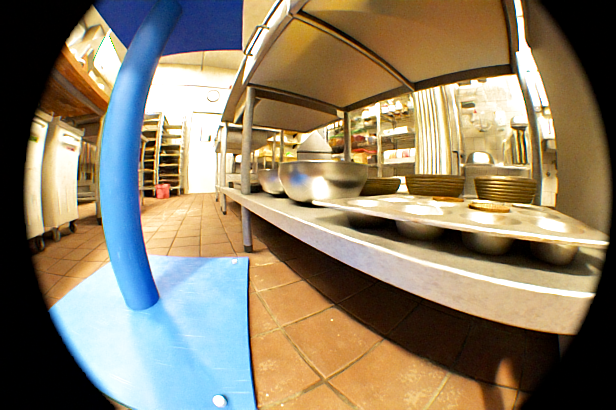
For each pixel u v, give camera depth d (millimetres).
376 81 614
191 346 193
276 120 1148
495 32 170
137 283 230
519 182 239
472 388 87
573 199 108
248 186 697
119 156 207
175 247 650
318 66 538
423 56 397
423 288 118
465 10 161
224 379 149
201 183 3758
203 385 123
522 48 663
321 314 363
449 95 1791
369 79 605
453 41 284
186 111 3276
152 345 151
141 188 1577
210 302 340
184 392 95
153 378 87
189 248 670
